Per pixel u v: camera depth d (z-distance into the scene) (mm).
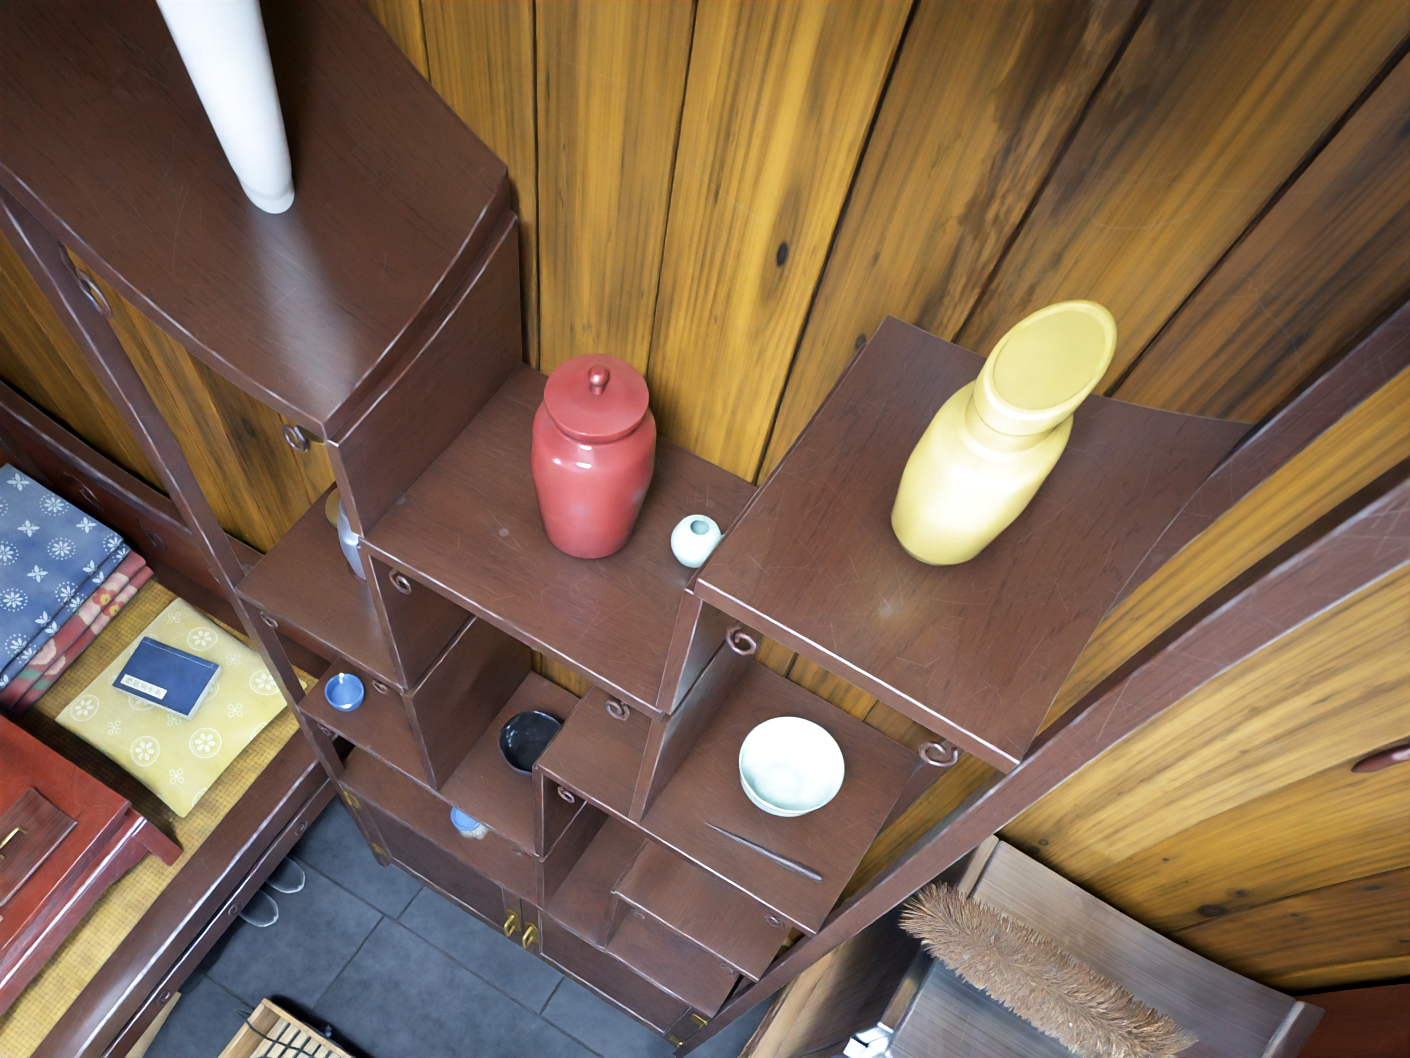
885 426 607
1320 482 641
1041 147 588
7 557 1691
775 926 1005
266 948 2097
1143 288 603
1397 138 561
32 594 1673
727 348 745
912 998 877
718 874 973
